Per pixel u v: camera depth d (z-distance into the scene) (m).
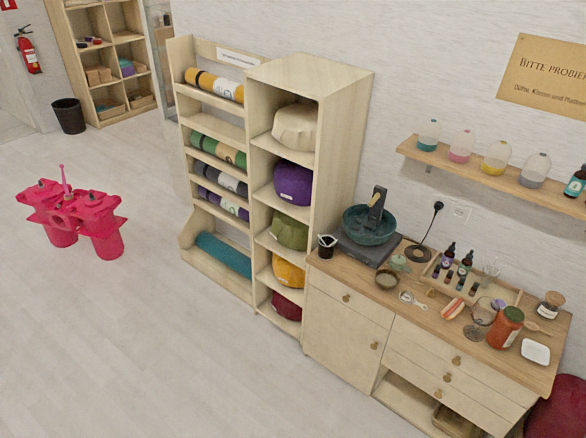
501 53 1.300
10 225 3.045
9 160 3.747
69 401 2.032
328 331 1.962
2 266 2.721
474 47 1.340
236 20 1.906
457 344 1.449
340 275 1.682
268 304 2.471
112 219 2.645
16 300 2.506
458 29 1.343
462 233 1.720
